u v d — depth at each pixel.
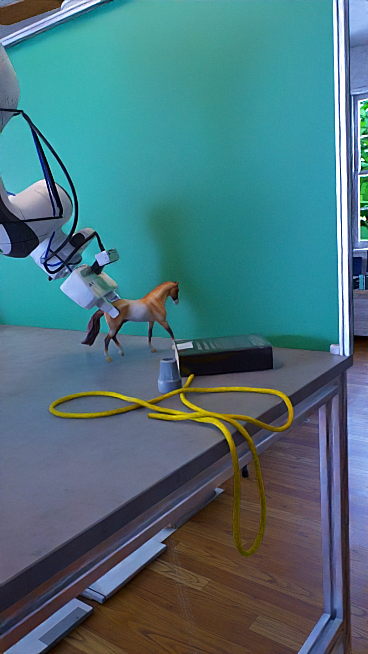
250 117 1.058
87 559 0.490
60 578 0.464
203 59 1.098
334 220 0.994
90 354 1.180
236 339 1.005
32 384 0.966
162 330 1.305
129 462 0.605
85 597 1.532
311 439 2.532
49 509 0.512
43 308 1.576
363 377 3.459
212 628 1.378
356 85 4.353
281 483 2.123
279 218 1.061
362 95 4.439
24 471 0.601
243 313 1.154
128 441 0.667
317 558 1.634
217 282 1.180
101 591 1.525
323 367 0.940
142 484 0.549
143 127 1.225
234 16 1.039
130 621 1.424
